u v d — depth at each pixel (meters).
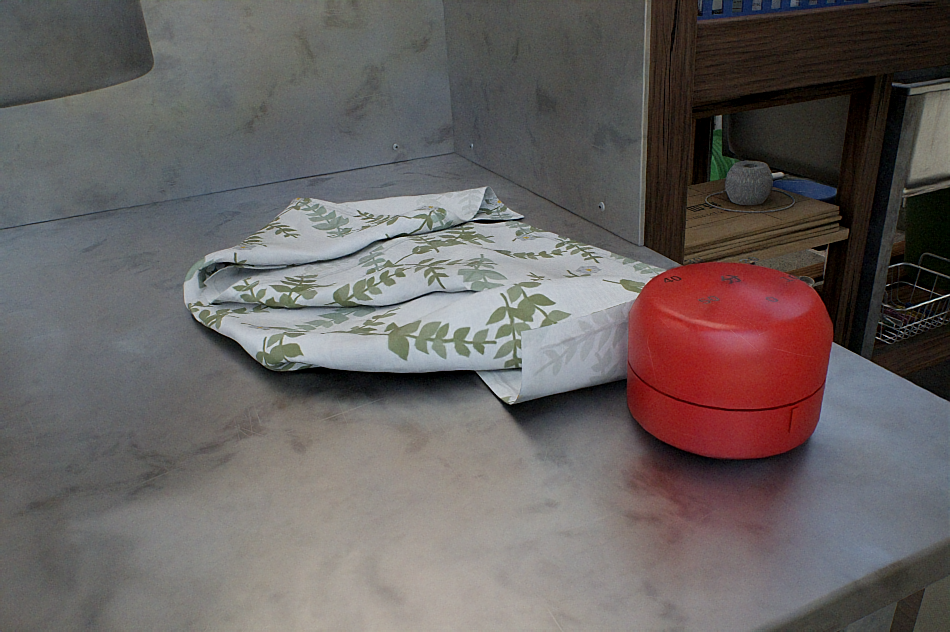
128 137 0.562
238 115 0.587
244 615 0.195
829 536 0.206
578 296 0.309
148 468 0.259
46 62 0.266
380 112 0.630
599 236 0.442
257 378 0.313
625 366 0.280
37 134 0.537
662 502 0.224
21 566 0.218
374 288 0.356
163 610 0.199
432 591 0.198
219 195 0.594
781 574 0.195
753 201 1.164
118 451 0.270
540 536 0.215
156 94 0.558
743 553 0.203
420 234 0.443
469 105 0.611
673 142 0.851
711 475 0.234
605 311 0.266
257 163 0.607
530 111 0.510
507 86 0.535
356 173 0.627
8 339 0.368
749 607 0.186
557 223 0.470
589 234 0.447
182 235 0.504
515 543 0.213
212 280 0.400
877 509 0.214
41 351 0.352
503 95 0.545
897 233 2.037
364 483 0.243
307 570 0.209
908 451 0.237
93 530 0.231
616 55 0.399
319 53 0.593
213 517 0.233
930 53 0.977
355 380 0.306
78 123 0.545
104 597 0.204
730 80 0.868
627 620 0.185
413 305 0.341
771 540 0.206
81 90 0.282
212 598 0.201
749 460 0.239
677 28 0.797
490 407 0.280
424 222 0.436
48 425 0.290
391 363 0.292
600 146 0.436
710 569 0.198
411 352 0.290
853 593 0.189
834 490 0.223
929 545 0.200
